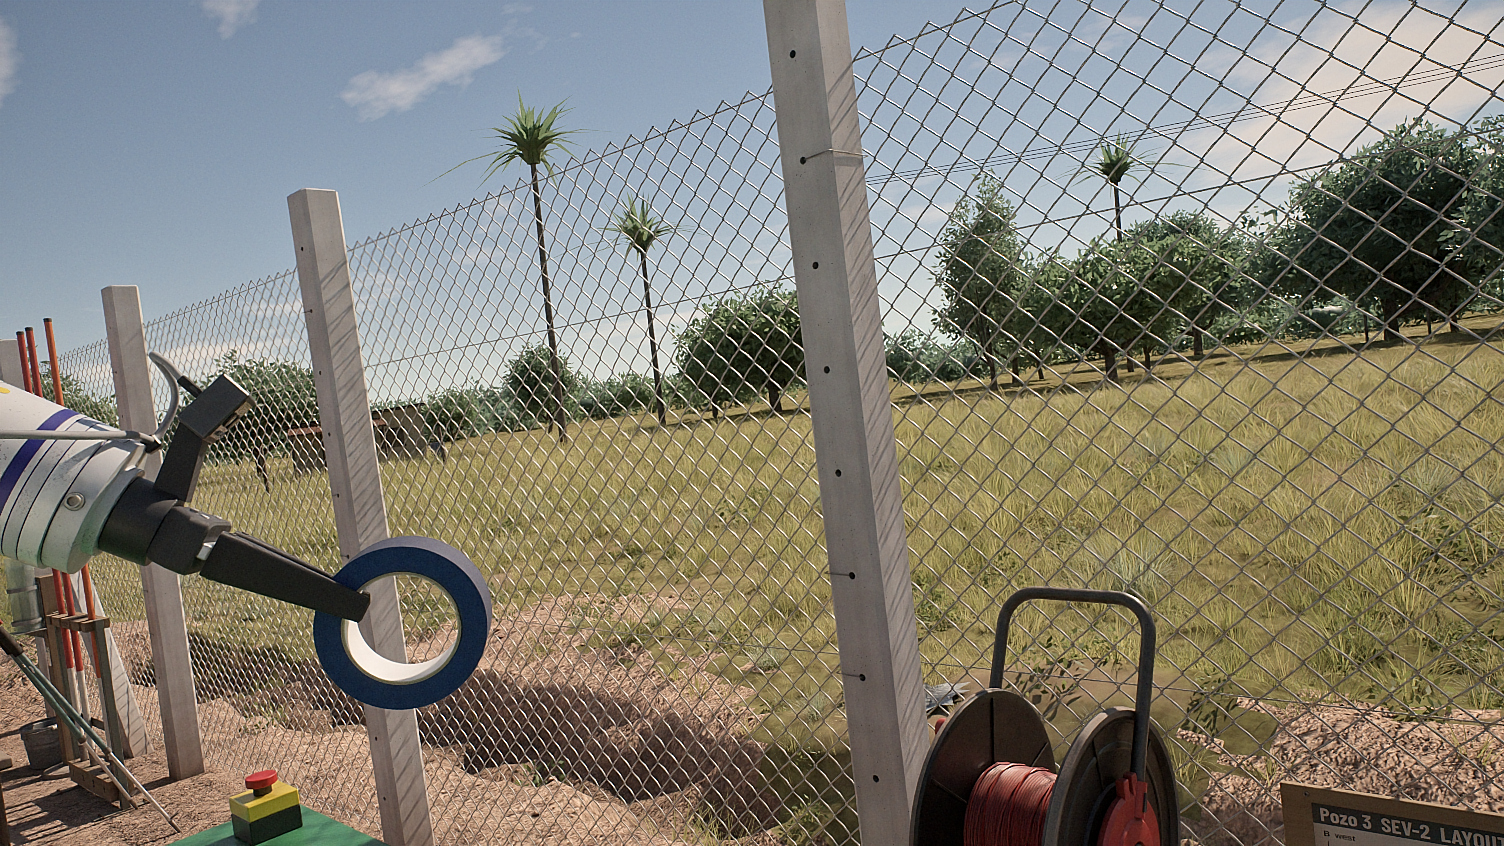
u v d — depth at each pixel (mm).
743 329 42277
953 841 1213
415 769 3199
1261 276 49182
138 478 667
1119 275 39927
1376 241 42002
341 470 3118
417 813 3191
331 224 3139
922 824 1171
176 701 4431
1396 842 1191
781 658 4934
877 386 1882
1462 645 3980
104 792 4157
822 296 1857
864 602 1867
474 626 710
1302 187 44676
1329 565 5722
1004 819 1192
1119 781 1145
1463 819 1145
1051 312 40390
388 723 3143
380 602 3157
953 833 1214
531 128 36748
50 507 613
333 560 10672
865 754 1904
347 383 3135
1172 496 8178
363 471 3151
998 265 44415
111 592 10392
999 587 5901
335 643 695
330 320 3111
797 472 15373
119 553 654
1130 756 1204
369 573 694
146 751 4897
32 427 622
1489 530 6104
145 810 4100
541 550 10497
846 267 1831
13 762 4953
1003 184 1724
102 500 638
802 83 1836
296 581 669
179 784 4375
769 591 6439
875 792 1898
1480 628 4177
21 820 4160
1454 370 1336
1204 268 39489
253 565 655
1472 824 1140
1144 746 1176
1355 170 45603
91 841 3831
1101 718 1145
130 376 4376
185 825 3879
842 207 1833
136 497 653
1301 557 5930
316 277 3094
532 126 36662
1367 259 43446
